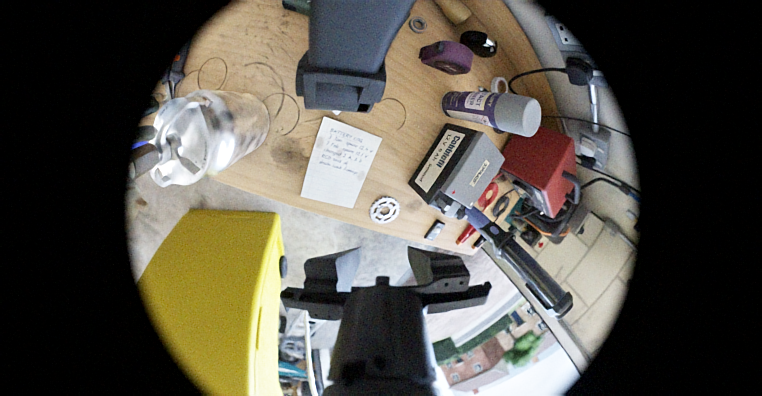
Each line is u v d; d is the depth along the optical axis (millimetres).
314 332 1907
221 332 395
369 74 103
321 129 247
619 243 346
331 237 1384
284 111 218
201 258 602
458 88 269
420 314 90
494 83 264
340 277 136
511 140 352
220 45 116
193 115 76
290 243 1296
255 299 583
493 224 309
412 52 216
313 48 73
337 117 249
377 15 54
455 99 239
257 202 1031
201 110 78
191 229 705
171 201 738
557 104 270
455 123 309
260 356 486
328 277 130
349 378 52
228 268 638
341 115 249
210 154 99
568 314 485
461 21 169
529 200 401
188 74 114
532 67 213
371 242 1545
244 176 247
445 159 277
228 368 300
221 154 120
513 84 283
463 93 226
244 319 485
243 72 160
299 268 1474
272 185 274
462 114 239
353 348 62
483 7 148
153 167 55
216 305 470
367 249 1581
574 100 207
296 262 1424
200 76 128
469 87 271
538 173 281
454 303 112
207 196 864
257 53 152
